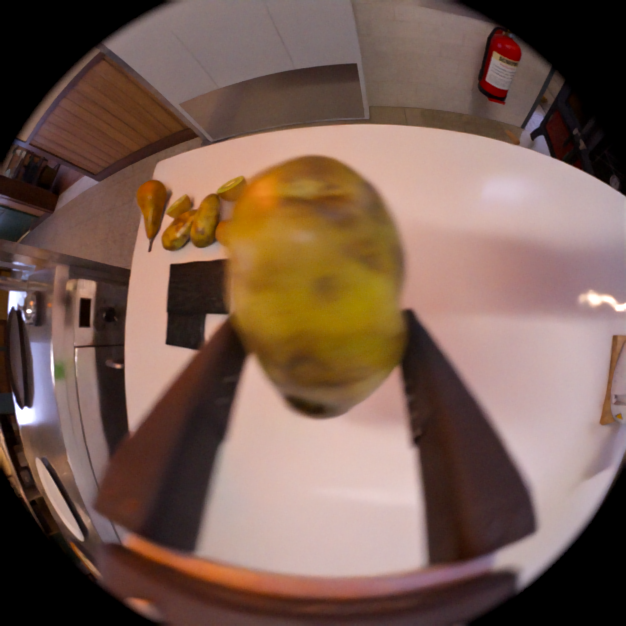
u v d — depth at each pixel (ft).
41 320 1.273
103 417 1.666
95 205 5.455
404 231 1.315
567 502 0.883
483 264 1.208
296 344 0.242
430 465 0.194
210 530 1.511
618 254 0.900
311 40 2.051
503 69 1.621
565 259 1.064
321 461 1.354
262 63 2.479
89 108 2.593
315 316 0.222
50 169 5.893
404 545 1.193
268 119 3.851
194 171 1.663
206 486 0.208
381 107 3.712
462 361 1.216
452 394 0.208
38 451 1.422
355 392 0.288
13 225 5.946
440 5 1.136
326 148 1.436
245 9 1.400
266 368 0.297
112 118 3.217
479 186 1.217
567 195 1.043
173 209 1.495
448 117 3.423
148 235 1.634
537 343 1.107
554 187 1.073
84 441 1.416
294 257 0.191
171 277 1.571
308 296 0.211
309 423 1.381
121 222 4.999
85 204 5.664
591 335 0.988
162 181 1.742
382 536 1.234
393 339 0.251
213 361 0.261
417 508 1.205
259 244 0.197
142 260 1.727
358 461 1.308
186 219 1.481
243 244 0.207
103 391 1.708
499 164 1.181
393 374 1.296
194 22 1.437
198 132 4.222
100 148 4.070
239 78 2.755
